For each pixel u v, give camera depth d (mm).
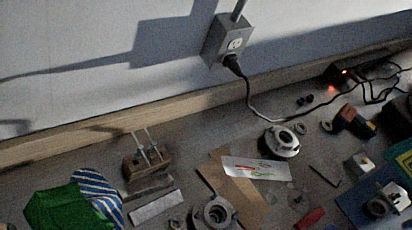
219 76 882
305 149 977
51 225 638
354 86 1171
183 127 889
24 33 479
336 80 1227
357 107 1170
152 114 813
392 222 913
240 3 635
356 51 1233
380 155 1061
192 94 858
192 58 750
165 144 841
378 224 894
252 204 804
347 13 973
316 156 974
